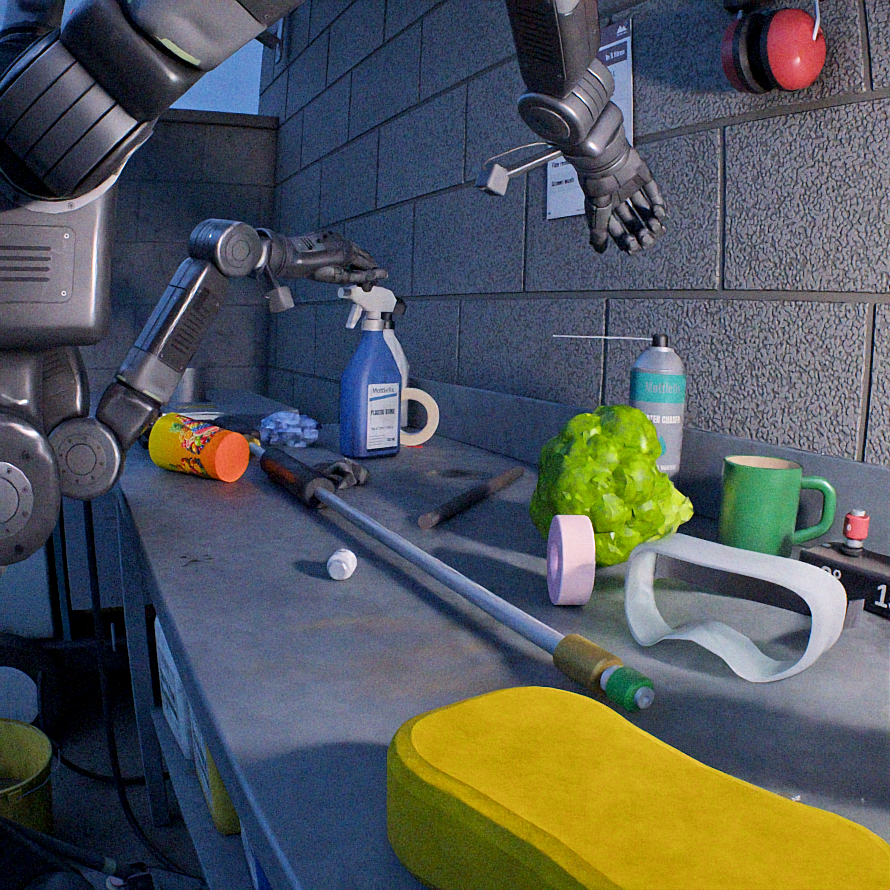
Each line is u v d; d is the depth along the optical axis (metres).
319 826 0.295
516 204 1.309
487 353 1.420
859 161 0.708
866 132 0.694
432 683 0.440
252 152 2.658
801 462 0.737
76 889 0.787
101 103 0.418
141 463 1.073
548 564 0.602
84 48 0.392
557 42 0.525
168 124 2.497
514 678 0.449
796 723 0.381
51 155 0.424
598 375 1.137
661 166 0.986
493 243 1.384
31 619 1.716
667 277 0.994
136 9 0.375
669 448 0.841
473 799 0.239
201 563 0.641
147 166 2.489
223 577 0.609
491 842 0.225
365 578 0.627
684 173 0.948
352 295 1.136
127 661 1.824
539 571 0.659
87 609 1.854
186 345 0.860
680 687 0.434
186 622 0.509
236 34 0.414
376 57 1.841
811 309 0.788
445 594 0.596
